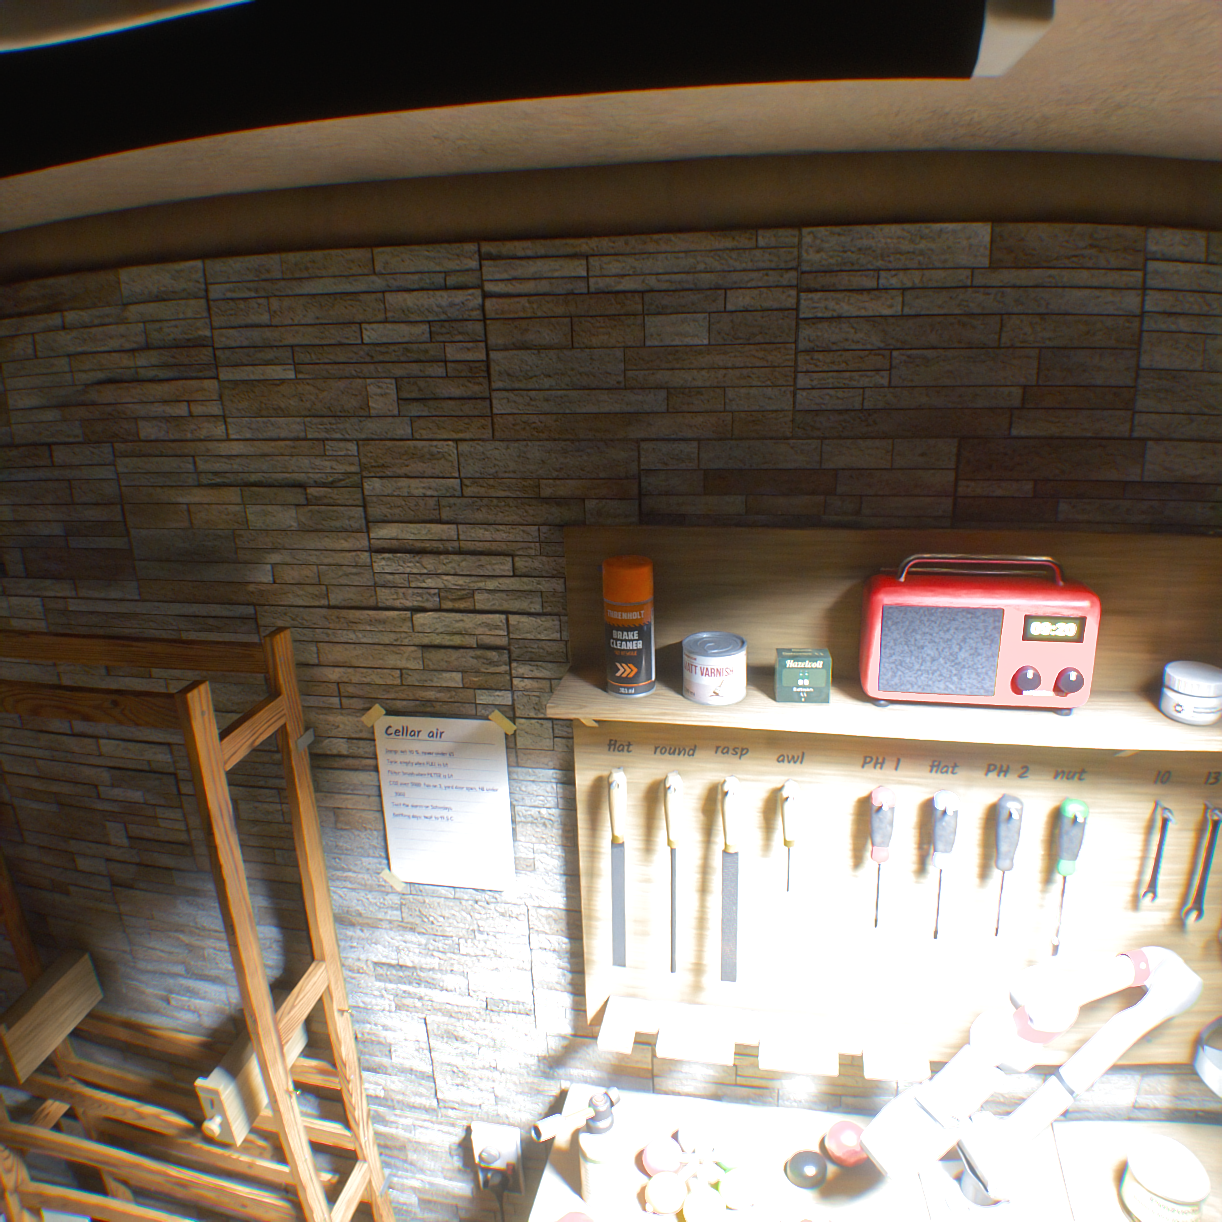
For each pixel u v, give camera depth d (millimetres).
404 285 1178
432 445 1239
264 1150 1395
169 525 1355
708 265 1102
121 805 1548
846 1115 1434
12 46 344
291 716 1353
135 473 1341
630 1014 1381
